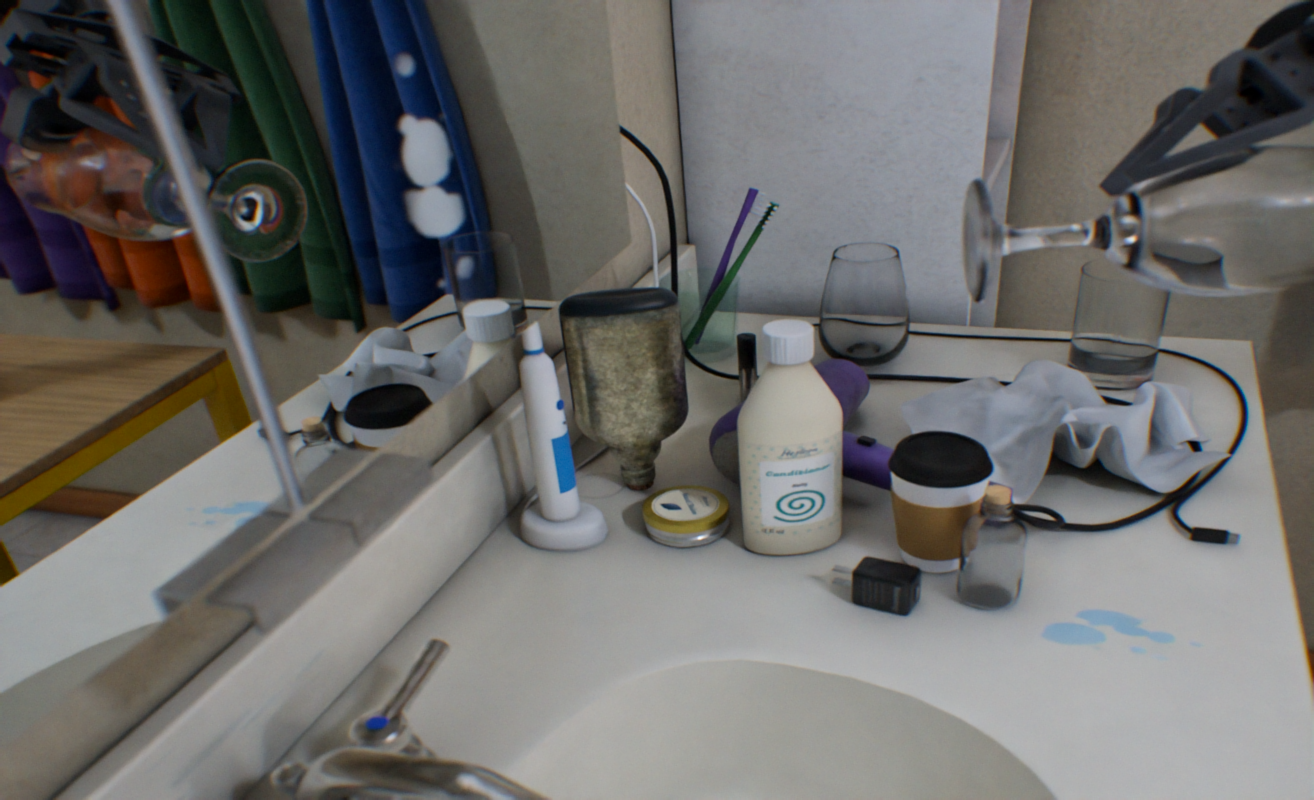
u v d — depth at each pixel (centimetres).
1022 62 141.4
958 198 118.7
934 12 109.6
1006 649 74.5
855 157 119.5
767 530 83.9
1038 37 142.3
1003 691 71.0
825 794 77.5
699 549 86.9
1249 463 93.7
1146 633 75.1
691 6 116.0
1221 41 137.0
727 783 79.3
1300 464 163.6
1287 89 57.7
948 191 118.6
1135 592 79.2
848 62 114.4
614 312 84.8
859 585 78.1
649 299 85.2
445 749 69.3
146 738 59.8
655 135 117.7
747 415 79.2
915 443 79.7
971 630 76.4
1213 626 75.6
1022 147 150.0
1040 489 91.9
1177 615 76.7
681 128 123.5
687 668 75.5
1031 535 86.1
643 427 90.7
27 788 55.6
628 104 110.2
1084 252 155.3
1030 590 80.0
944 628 76.7
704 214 128.4
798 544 84.7
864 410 106.2
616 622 79.4
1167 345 114.9
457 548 85.6
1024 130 148.8
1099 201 151.0
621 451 92.3
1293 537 170.4
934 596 79.9
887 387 110.3
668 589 82.5
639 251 117.8
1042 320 162.5
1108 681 71.3
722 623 78.6
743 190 125.4
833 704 74.7
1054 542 85.1
